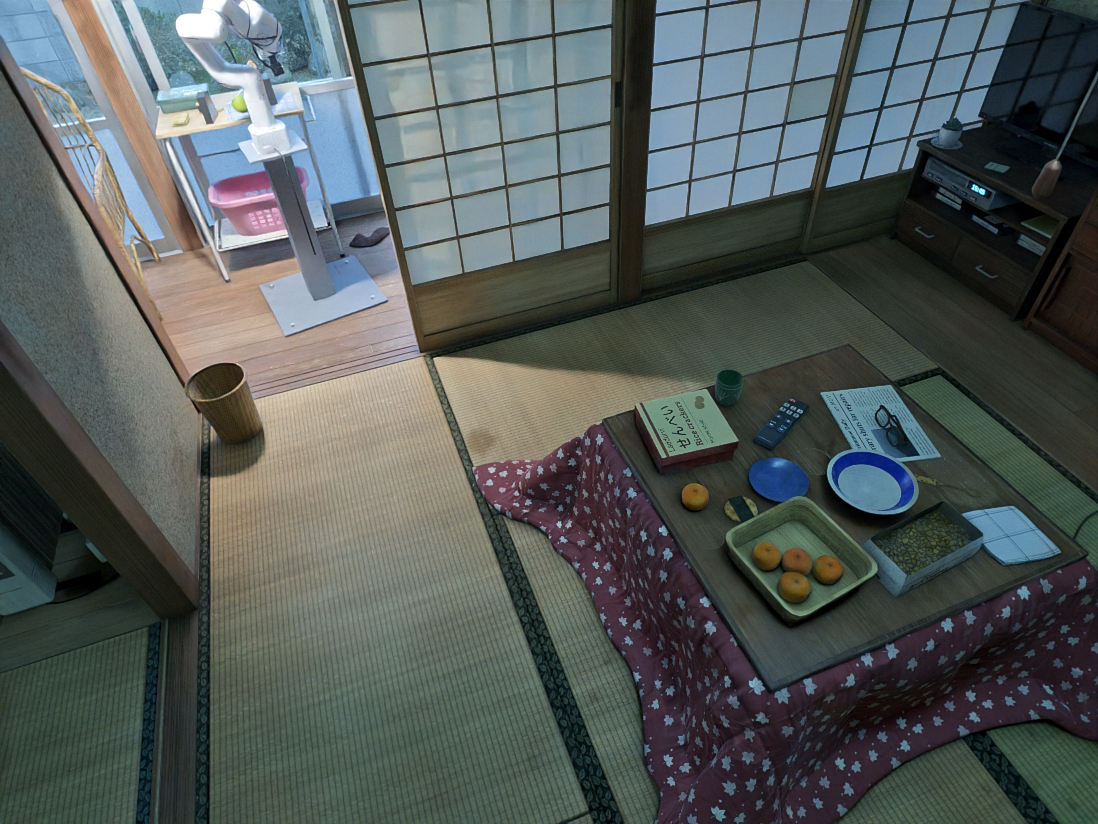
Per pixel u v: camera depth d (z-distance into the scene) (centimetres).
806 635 135.5
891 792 152.2
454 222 243.9
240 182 318.4
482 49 210.2
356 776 159.9
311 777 160.2
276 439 242.0
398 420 246.0
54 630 191.2
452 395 254.4
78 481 152.8
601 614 183.7
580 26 215.9
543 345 273.4
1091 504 205.6
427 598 193.0
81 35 272.2
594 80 227.2
